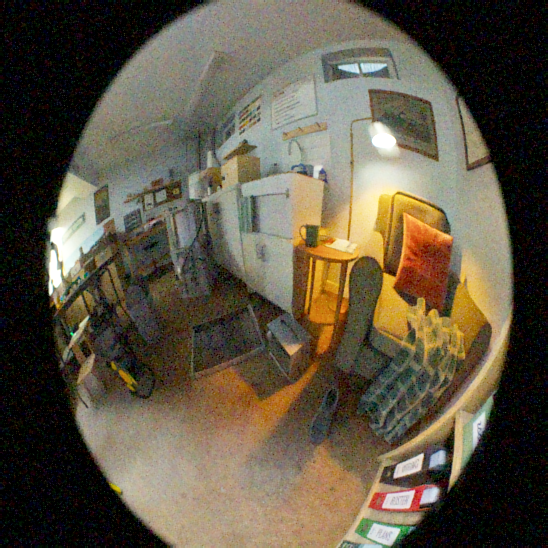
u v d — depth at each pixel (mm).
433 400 193
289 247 837
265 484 299
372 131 600
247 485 287
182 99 717
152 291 1515
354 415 507
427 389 222
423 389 229
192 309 1223
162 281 1758
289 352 604
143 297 688
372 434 396
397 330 377
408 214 508
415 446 137
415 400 256
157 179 1615
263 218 957
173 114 879
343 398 595
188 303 1300
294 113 934
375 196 811
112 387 317
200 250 1245
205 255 1381
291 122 1003
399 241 594
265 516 174
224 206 1248
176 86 452
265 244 985
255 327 1006
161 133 1091
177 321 1073
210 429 467
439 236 330
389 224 637
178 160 1934
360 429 440
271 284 1087
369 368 503
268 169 1442
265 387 690
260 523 143
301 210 835
